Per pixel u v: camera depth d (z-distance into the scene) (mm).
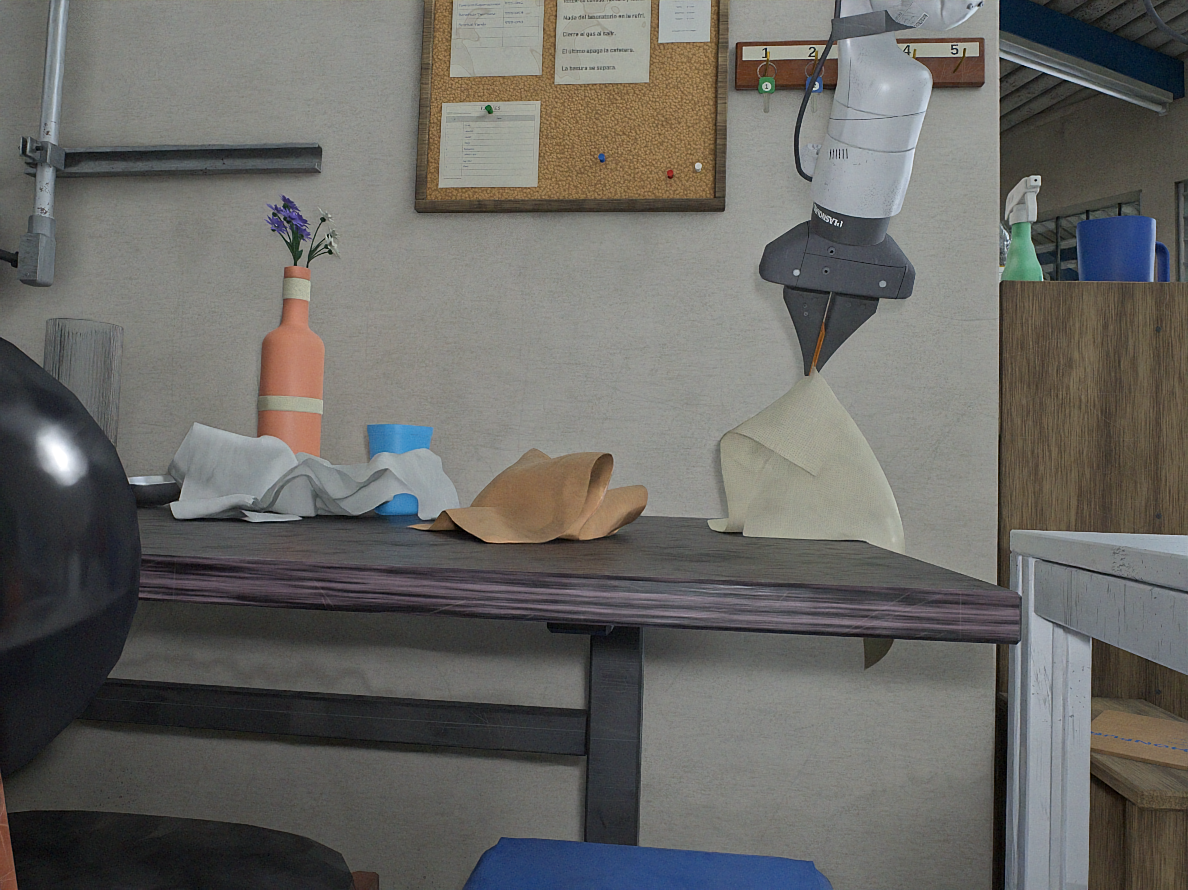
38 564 352
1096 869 1147
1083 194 3675
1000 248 1583
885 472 1182
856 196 659
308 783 1250
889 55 624
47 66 1308
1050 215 3866
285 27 1317
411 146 1284
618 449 1225
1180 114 3384
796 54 1212
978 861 1141
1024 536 573
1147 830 831
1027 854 552
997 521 1166
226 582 426
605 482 618
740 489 791
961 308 1183
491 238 1263
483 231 1264
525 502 672
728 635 1194
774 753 1179
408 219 1278
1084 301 1229
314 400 1044
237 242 1307
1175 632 386
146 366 1313
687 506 1210
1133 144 3522
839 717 1172
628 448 1224
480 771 1222
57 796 1292
